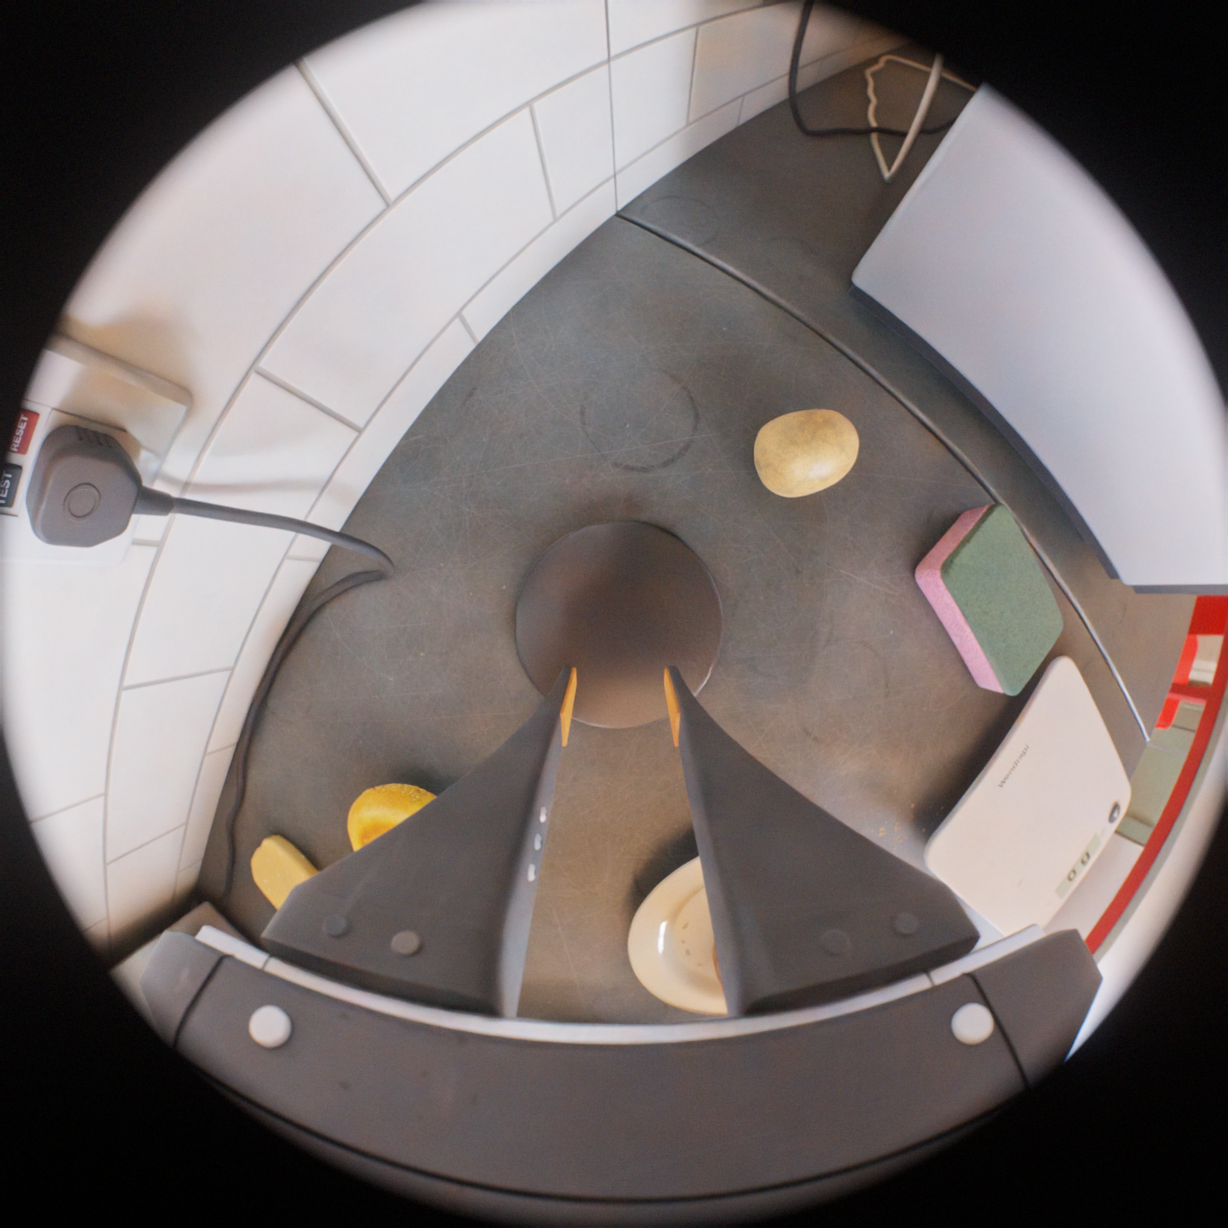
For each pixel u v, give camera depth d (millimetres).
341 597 223
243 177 56
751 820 78
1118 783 197
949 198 99
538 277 213
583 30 81
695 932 214
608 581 212
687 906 214
